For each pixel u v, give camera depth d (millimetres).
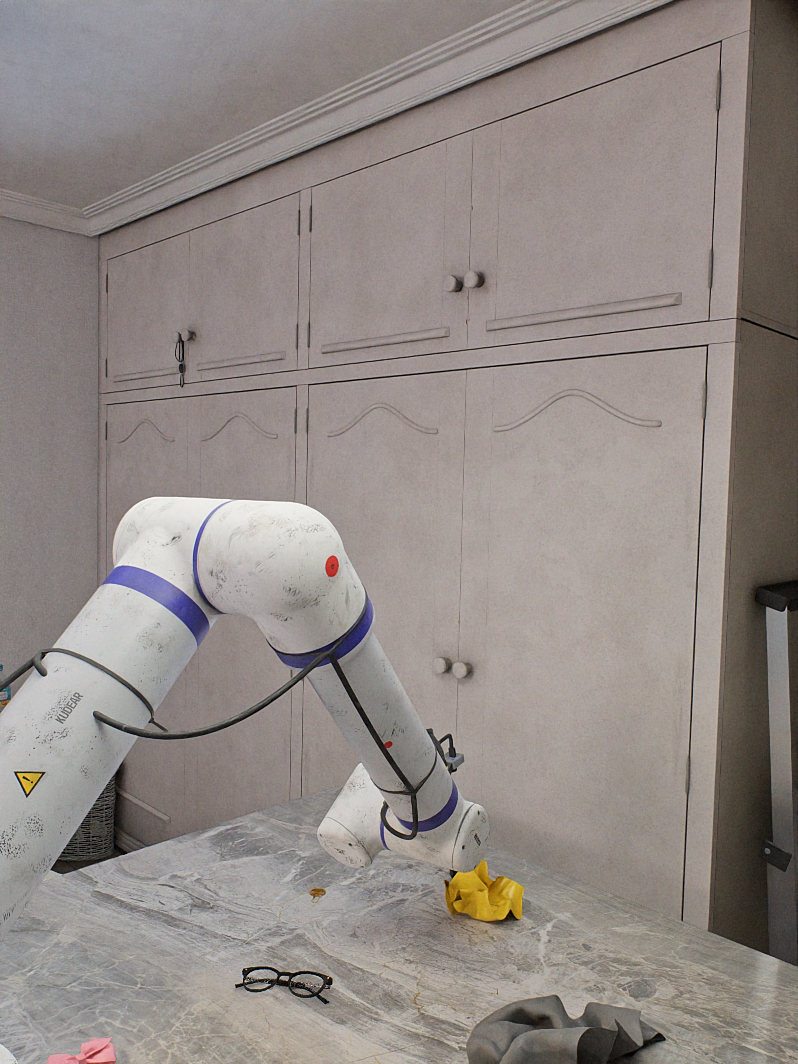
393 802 1167
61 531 3493
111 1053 1052
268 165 2696
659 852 1795
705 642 1712
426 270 2227
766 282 1744
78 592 3559
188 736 837
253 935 1365
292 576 887
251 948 1327
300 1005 1187
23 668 904
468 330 2130
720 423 1679
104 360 3516
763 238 1721
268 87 2267
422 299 2239
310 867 1609
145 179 2994
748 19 1622
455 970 1281
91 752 840
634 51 1791
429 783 1152
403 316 2290
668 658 1770
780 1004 1216
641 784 1821
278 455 2696
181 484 3112
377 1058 1082
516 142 2012
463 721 2173
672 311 1745
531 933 1392
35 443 3397
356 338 2424
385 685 1045
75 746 830
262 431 2747
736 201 1646
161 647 909
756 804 1866
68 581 3526
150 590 921
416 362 2260
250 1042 1107
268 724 2768
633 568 1822
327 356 2516
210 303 2949
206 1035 1118
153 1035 1116
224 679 2943
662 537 1773
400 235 2291
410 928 1398
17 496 3359
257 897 1489
